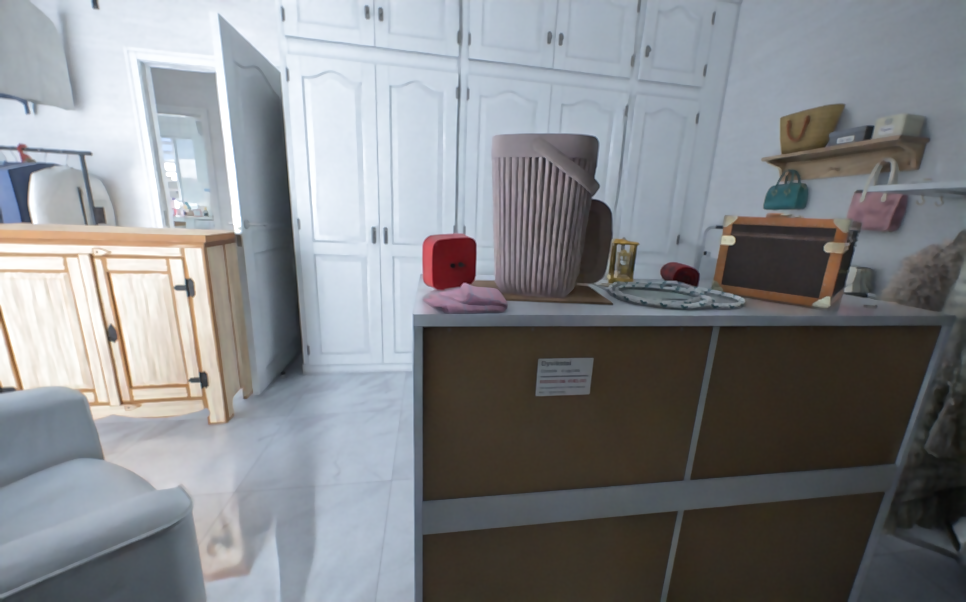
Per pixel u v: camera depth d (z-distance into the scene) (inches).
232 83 77.30
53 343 68.49
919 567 52.57
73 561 21.58
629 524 31.90
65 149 101.05
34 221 84.80
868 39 71.18
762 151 93.65
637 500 31.02
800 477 33.45
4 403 36.55
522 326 25.96
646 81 100.96
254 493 60.16
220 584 45.55
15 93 83.48
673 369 28.84
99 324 68.92
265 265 93.49
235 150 78.61
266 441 73.56
